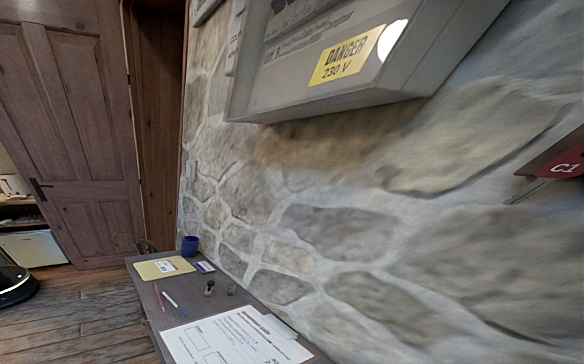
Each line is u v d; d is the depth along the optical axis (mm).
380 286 291
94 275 1866
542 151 161
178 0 794
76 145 1121
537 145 161
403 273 261
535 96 156
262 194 440
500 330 204
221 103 470
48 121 1011
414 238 241
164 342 420
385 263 276
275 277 477
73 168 1216
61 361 1084
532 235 173
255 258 529
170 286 606
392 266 270
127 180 1353
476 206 195
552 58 148
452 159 198
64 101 968
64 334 1249
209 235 719
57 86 922
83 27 812
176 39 940
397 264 264
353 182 282
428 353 262
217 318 483
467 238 204
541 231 169
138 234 1757
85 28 815
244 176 477
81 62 886
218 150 527
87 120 1049
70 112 1005
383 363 316
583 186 151
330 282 357
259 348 408
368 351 331
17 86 891
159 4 816
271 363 379
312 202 345
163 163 1377
